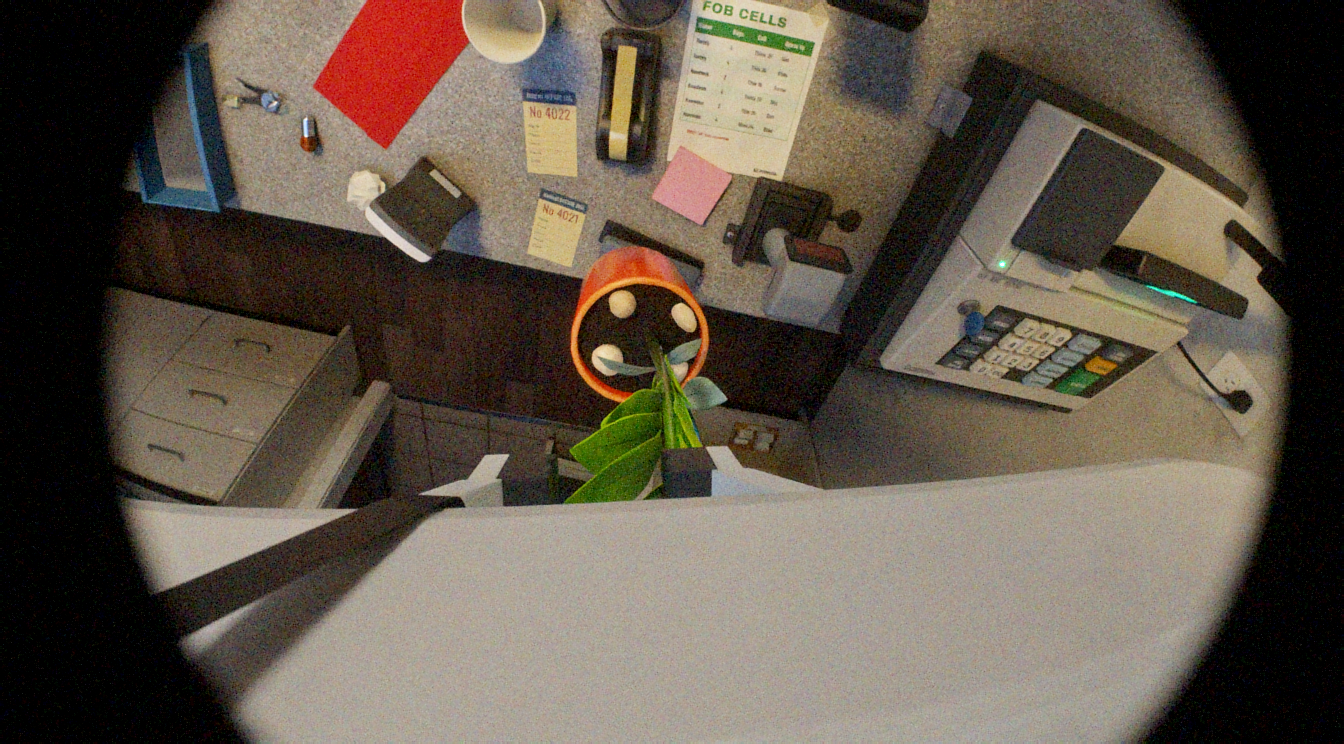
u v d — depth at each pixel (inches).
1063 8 20.43
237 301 74.90
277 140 24.38
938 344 25.80
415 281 72.91
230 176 25.44
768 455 91.28
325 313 76.57
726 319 77.16
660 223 27.79
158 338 64.36
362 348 81.18
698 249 28.80
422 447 97.35
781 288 21.11
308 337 72.97
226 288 73.25
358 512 2.05
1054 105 19.54
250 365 66.37
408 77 22.54
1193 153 24.22
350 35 21.34
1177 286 19.13
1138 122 23.48
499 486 3.57
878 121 24.21
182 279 71.93
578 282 73.03
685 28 21.72
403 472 102.79
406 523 2.10
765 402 88.67
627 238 28.07
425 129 24.41
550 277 72.51
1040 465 39.49
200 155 22.65
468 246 28.70
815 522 2.20
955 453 50.11
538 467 3.86
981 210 21.88
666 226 27.90
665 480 4.24
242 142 24.30
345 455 73.88
